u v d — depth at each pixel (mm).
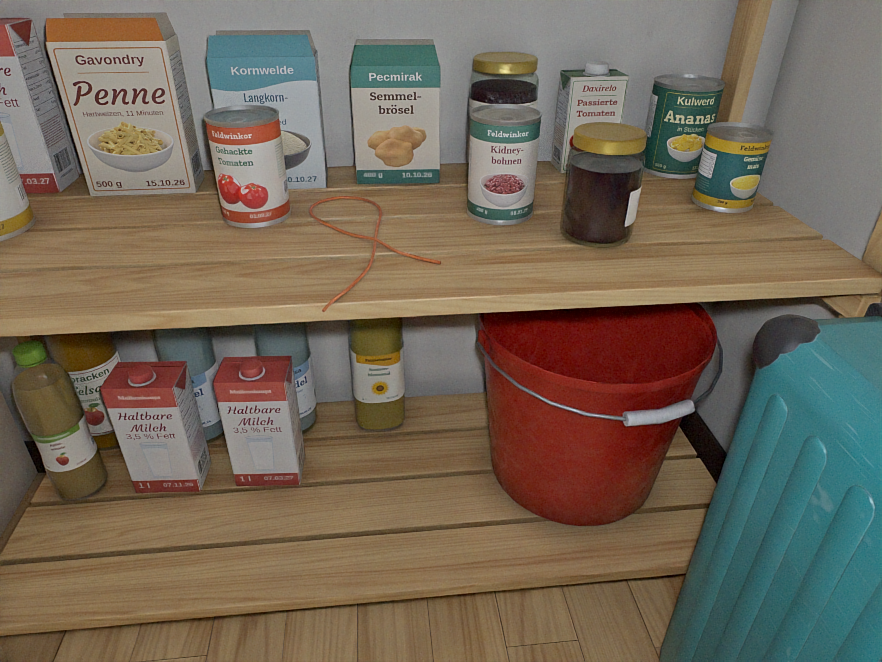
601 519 828
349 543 813
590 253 624
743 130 711
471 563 788
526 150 646
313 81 710
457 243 642
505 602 876
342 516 850
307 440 984
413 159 775
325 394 1071
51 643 822
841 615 429
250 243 639
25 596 746
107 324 526
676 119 778
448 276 581
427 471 921
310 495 881
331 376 1053
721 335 1040
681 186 788
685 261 610
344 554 799
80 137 712
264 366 828
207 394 924
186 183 753
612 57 829
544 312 943
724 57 844
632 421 673
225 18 758
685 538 823
